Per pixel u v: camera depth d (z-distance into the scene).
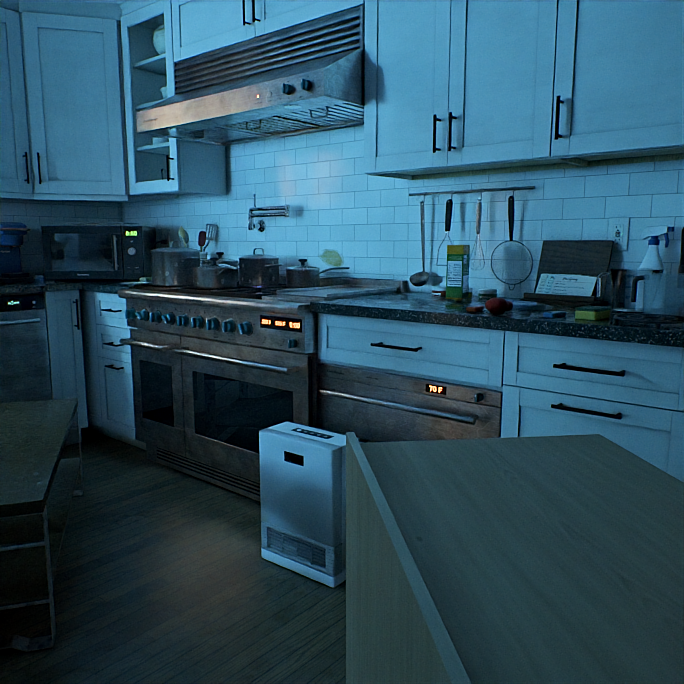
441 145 2.262
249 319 2.530
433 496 0.958
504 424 1.925
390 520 0.825
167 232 3.914
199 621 1.905
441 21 2.203
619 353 1.682
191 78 3.117
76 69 3.420
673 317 1.683
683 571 0.739
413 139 2.343
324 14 2.530
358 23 2.438
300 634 1.841
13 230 3.369
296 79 2.363
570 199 2.306
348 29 2.467
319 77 2.291
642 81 1.826
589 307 1.811
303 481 2.103
